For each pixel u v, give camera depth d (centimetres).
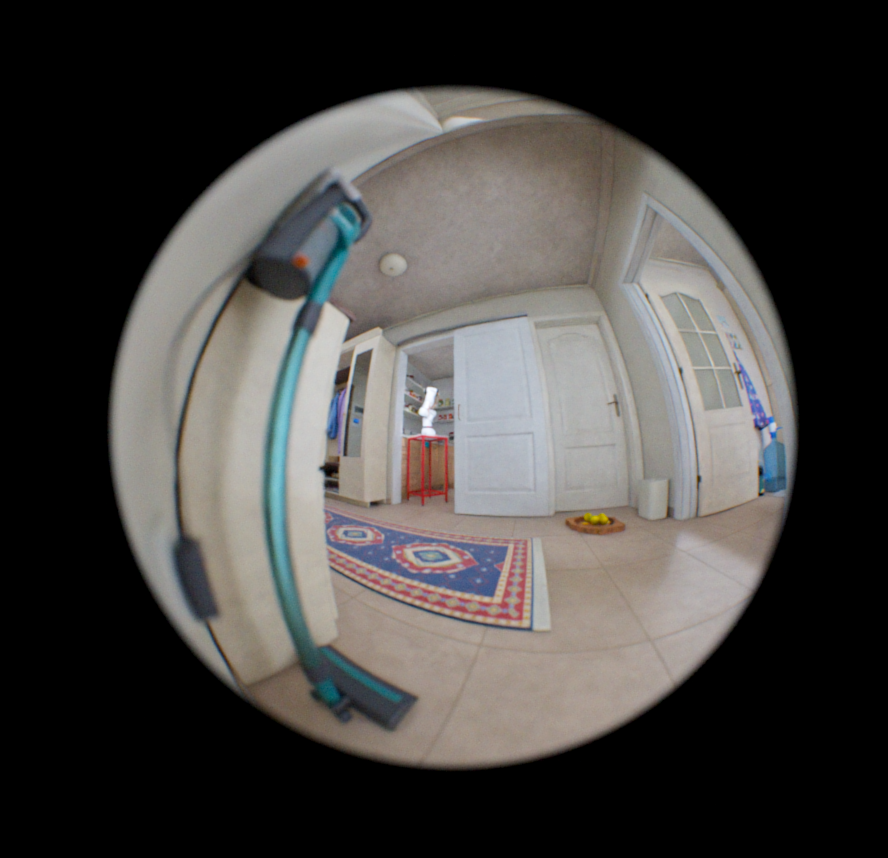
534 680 17.7
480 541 107.2
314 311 21.6
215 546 13.8
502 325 196.4
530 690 15.3
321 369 39.6
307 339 21.6
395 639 32.2
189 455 13.0
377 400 217.1
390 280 184.9
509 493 164.8
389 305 226.6
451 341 234.9
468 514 177.3
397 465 228.8
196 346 11.1
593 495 149.3
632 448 134.7
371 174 63.1
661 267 94.3
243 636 10.0
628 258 83.9
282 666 12.1
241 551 17.8
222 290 11.2
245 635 10.4
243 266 14.4
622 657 14.9
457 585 61.0
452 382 458.5
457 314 228.6
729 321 57.3
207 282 5.4
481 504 171.8
